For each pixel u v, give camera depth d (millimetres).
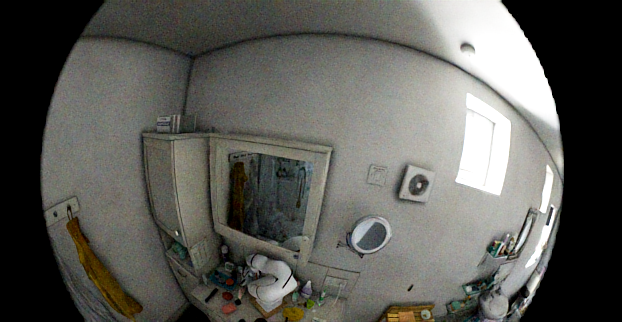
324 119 738
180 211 698
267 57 737
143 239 733
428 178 609
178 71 796
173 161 622
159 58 595
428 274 731
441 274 701
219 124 906
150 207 815
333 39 628
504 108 362
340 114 713
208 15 420
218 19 473
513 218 419
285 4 414
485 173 650
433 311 760
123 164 572
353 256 847
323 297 870
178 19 368
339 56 646
